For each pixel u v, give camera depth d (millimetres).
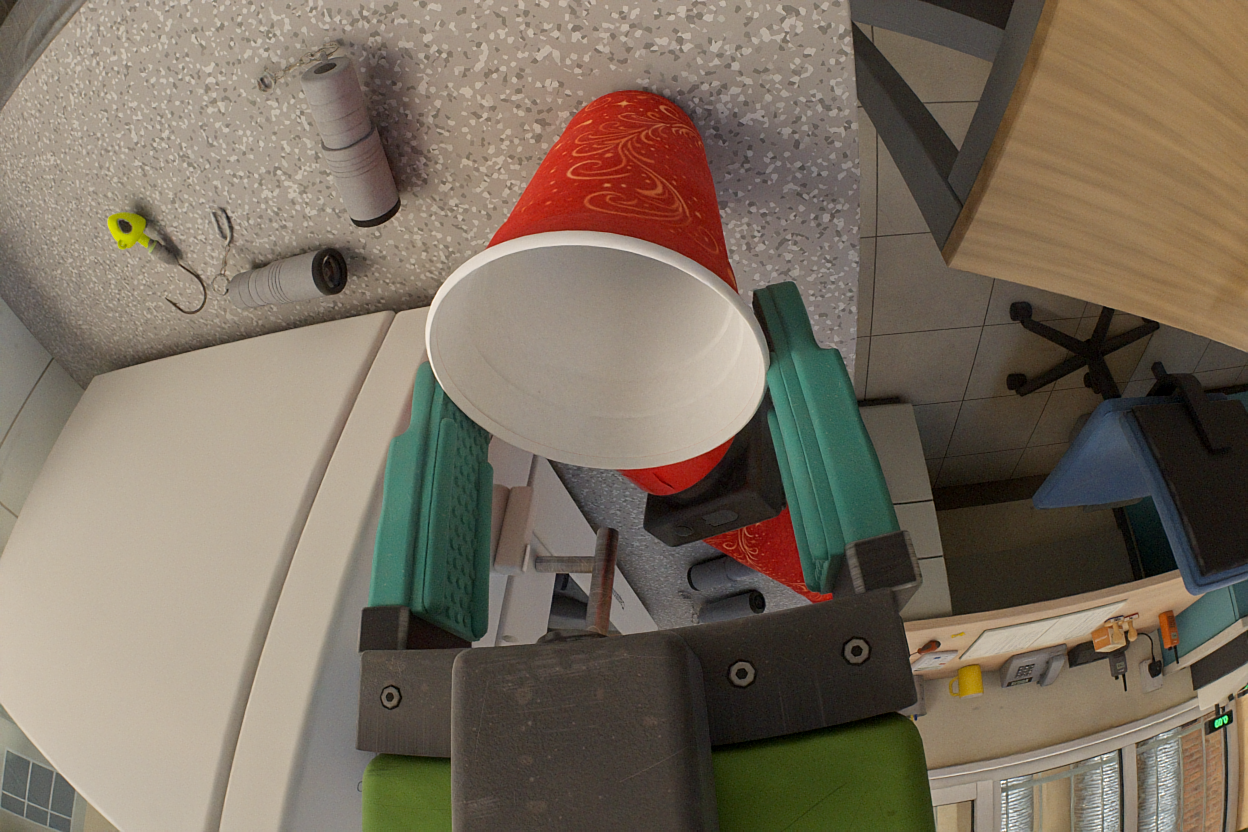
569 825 55
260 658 156
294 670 150
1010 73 262
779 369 124
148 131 201
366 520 184
